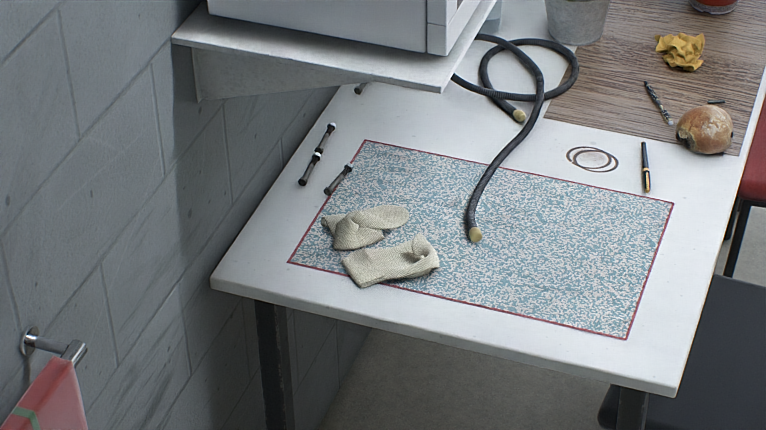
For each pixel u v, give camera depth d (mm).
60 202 1944
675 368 2255
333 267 2447
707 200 2566
